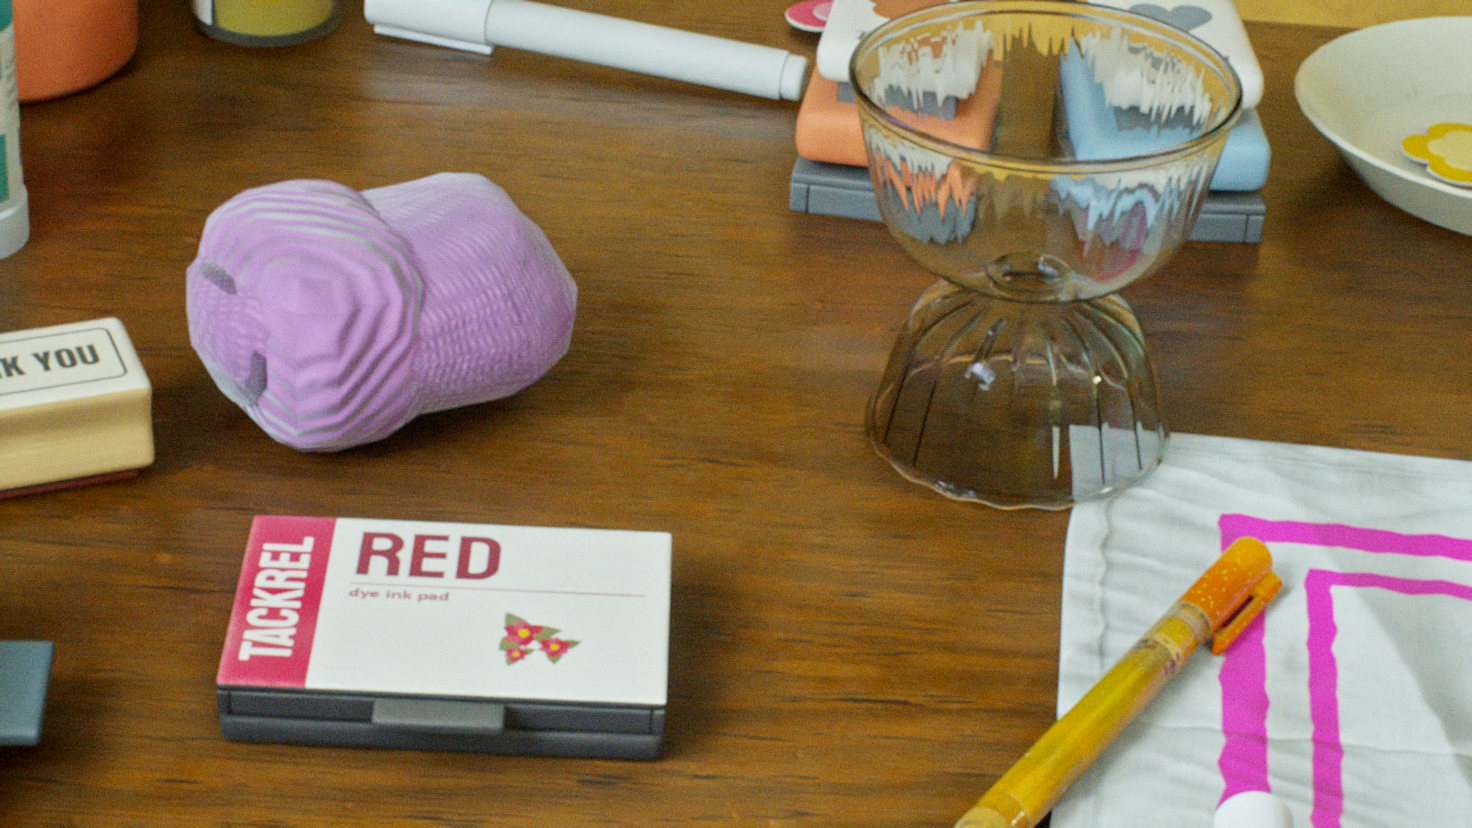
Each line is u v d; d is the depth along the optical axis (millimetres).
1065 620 763
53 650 710
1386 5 1095
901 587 774
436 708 698
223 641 742
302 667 706
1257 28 1057
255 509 789
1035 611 769
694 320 877
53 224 905
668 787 705
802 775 711
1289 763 720
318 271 780
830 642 754
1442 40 1015
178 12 1027
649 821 695
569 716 704
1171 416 847
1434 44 1014
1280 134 992
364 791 698
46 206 914
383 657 711
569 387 844
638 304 883
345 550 745
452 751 710
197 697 723
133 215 912
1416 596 779
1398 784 715
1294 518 806
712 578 774
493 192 822
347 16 1030
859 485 812
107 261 889
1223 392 859
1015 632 761
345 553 744
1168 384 861
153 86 982
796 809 701
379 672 706
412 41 1017
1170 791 710
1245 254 925
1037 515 804
